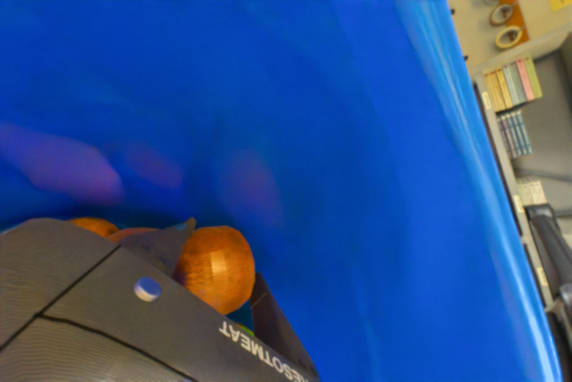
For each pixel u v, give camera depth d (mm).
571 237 1071
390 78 61
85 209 178
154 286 51
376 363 120
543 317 86
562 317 802
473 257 87
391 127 72
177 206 157
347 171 91
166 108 76
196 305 58
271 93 70
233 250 132
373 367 121
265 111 76
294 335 106
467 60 1538
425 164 78
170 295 54
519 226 1510
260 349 64
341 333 133
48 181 121
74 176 120
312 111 74
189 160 107
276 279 159
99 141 92
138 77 64
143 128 86
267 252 153
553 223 742
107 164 111
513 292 84
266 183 111
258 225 141
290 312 157
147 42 54
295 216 122
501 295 86
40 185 124
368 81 62
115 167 114
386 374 116
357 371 126
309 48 57
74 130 83
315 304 143
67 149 94
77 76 61
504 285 85
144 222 199
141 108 76
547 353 86
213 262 123
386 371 116
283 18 51
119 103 73
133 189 141
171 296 54
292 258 142
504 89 1192
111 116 78
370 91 65
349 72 61
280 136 85
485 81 1232
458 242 88
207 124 84
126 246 66
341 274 126
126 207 173
